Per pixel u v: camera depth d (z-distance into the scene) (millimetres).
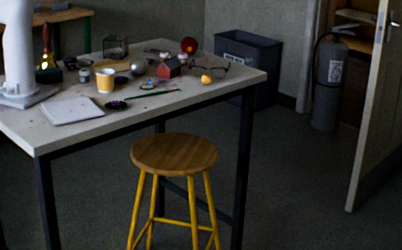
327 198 2832
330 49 3409
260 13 3941
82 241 2376
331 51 3411
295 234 2517
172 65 1813
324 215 2677
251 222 2600
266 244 2437
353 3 5608
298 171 3099
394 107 2734
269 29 3923
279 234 2514
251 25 4038
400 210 2731
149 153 1864
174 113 1690
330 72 3468
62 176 2906
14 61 1518
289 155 3282
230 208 2709
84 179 2893
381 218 2659
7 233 2374
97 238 2407
